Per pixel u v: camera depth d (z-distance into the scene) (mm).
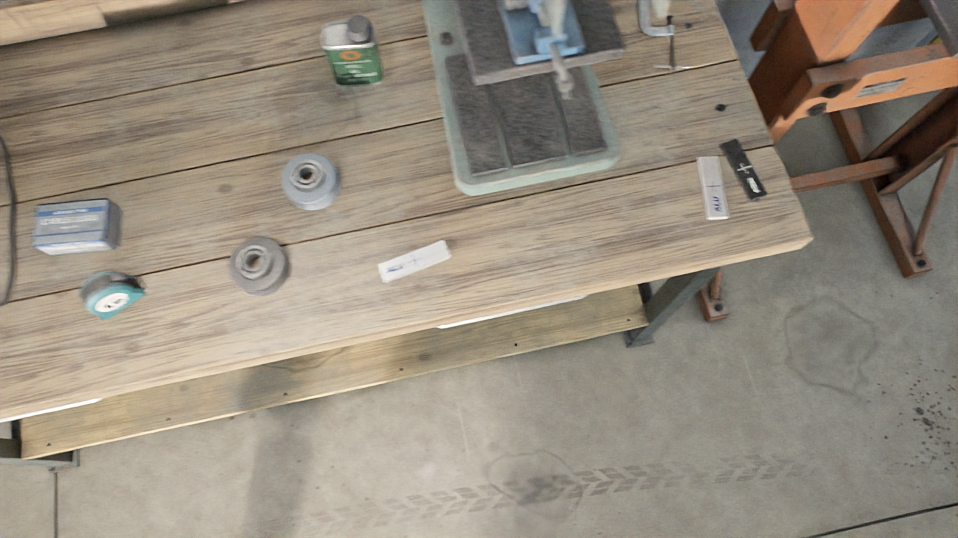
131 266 1048
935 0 1171
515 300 1013
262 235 1060
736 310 1919
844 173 1900
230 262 1011
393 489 1781
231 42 1185
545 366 1880
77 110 1146
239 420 1853
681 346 1889
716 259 1028
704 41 1159
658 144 1095
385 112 1128
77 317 1022
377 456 1811
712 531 1725
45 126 1137
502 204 1066
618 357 1883
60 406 1024
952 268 1943
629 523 1737
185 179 1096
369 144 1109
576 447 1805
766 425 1810
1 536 1768
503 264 1032
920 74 1194
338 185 1077
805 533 1718
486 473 1789
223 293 1029
